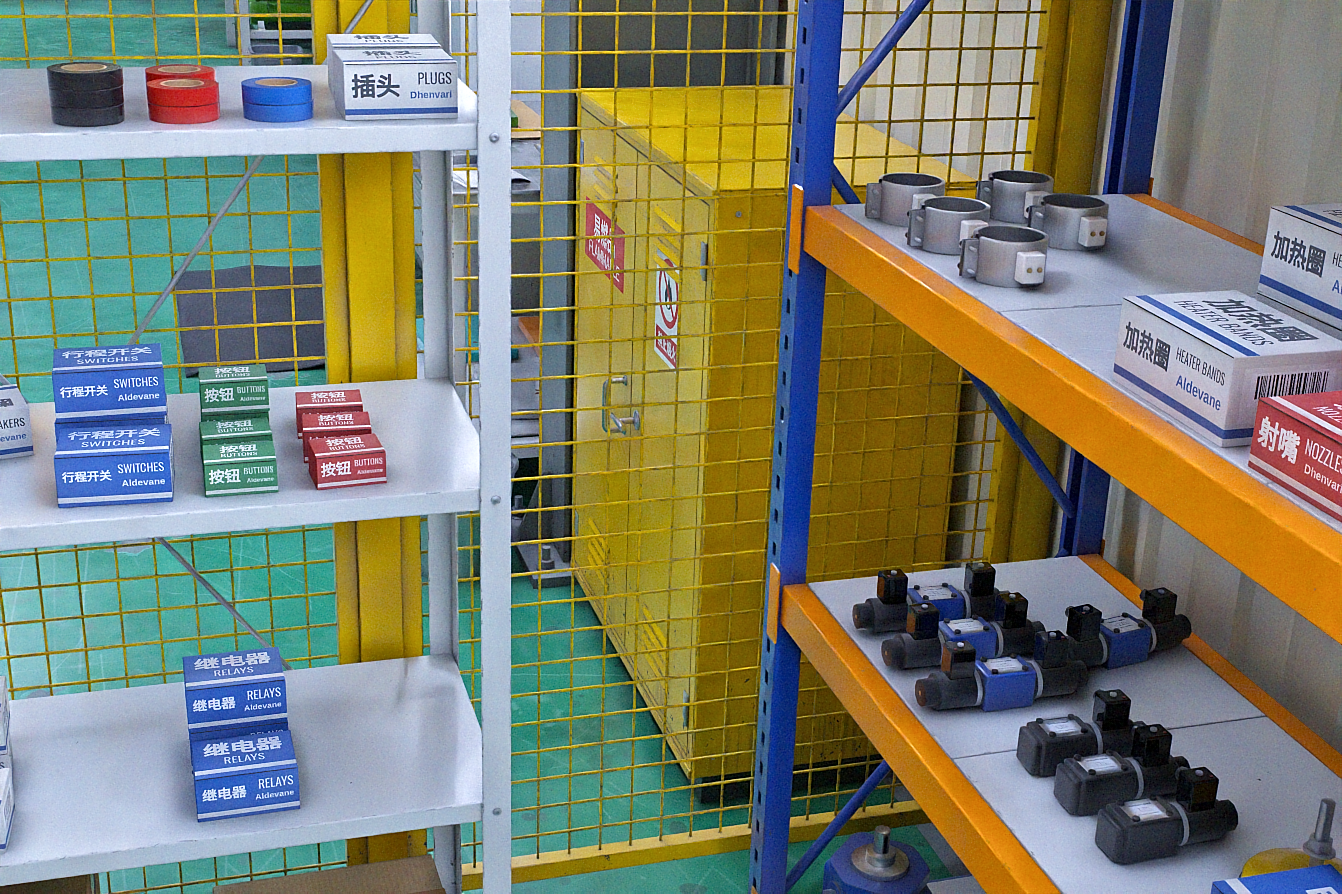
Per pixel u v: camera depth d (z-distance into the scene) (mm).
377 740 2283
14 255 6327
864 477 2991
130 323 5634
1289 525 1323
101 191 7273
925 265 1986
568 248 3746
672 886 2913
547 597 3900
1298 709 2215
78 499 1913
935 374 2960
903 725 2081
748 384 2864
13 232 6621
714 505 2926
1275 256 1603
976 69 2903
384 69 1839
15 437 2034
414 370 2388
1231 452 1460
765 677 2512
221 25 11711
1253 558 1363
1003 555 2783
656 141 3057
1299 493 1371
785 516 2390
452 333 2313
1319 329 1553
